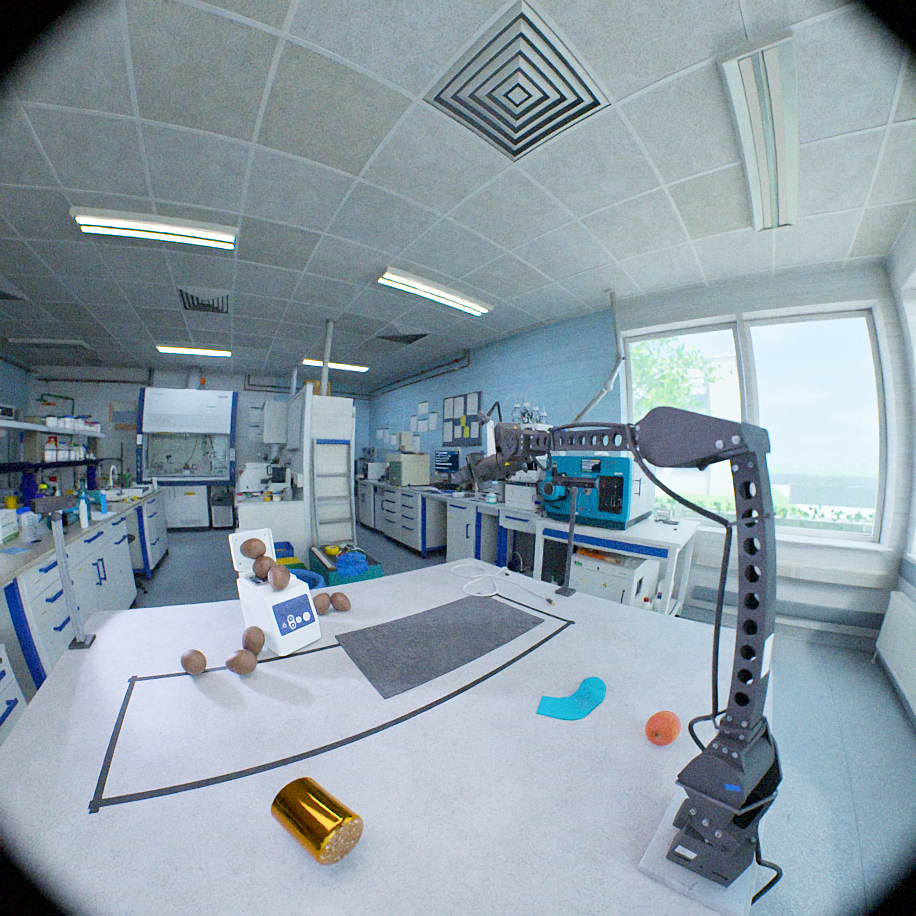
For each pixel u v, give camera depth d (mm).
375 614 889
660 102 637
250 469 3075
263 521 2572
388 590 1081
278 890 118
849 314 1191
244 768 272
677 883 116
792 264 1299
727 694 416
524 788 309
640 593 2060
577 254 1951
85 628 404
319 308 2861
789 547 1560
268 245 1680
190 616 648
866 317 1087
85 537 1008
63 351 2185
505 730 442
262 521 2565
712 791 154
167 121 528
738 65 348
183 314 2358
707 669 515
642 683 526
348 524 3181
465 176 1270
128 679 337
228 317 2691
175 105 479
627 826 216
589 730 419
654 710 436
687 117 661
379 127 907
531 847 210
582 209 1455
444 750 392
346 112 794
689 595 2171
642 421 330
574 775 323
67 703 206
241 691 440
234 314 2652
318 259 1985
